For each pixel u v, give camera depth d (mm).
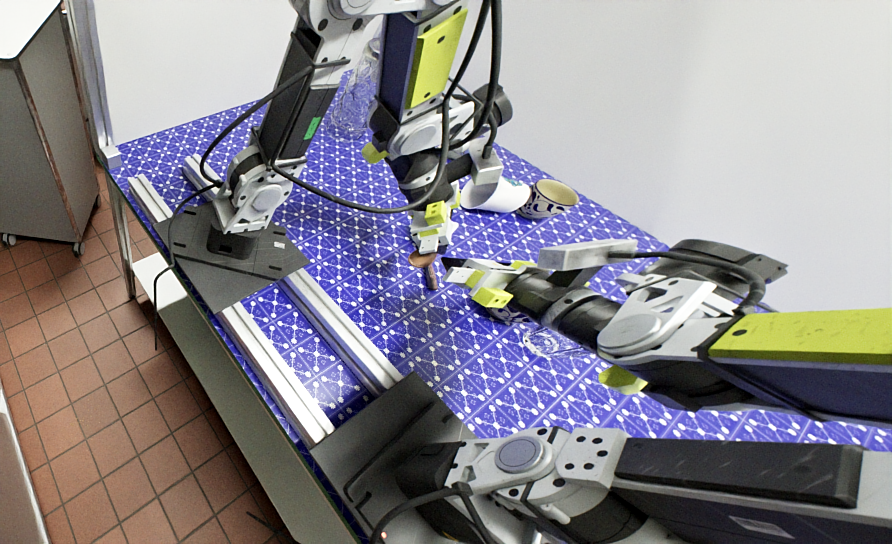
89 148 1416
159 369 1269
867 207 493
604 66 645
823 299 551
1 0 946
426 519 365
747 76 529
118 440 1134
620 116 653
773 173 544
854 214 503
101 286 1458
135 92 702
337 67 298
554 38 684
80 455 1107
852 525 144
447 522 338
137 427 1157
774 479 161
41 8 925
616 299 595
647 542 223
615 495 232
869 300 520
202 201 696
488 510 309
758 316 212
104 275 1489
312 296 534
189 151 783
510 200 652
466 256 638
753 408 233
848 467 147
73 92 1173
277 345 530
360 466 401
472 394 497
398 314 566
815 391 196
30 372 1248
